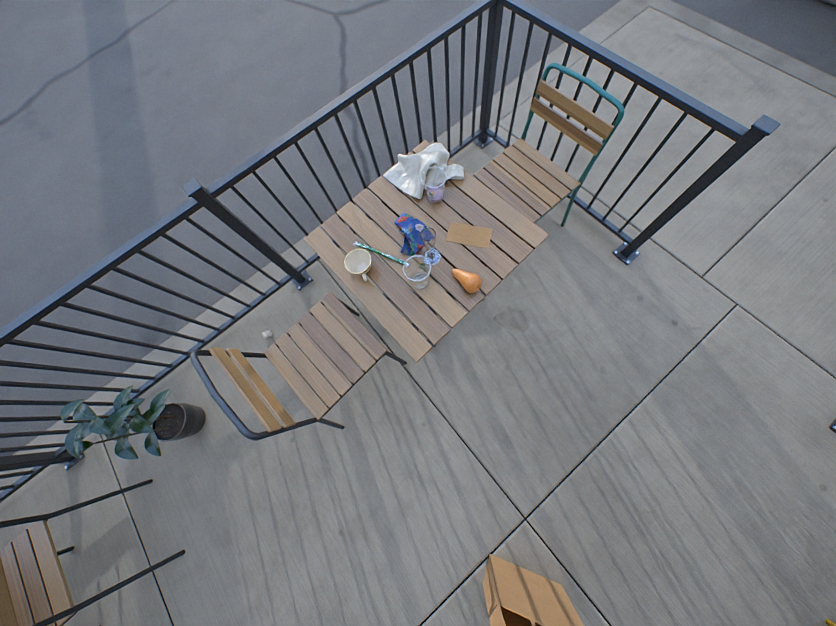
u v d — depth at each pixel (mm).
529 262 1965
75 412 1405
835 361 1621
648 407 1639
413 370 1823
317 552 1580
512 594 1221
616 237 1960
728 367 1662
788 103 2146
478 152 2277
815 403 1570
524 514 1545
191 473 1763
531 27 1463
